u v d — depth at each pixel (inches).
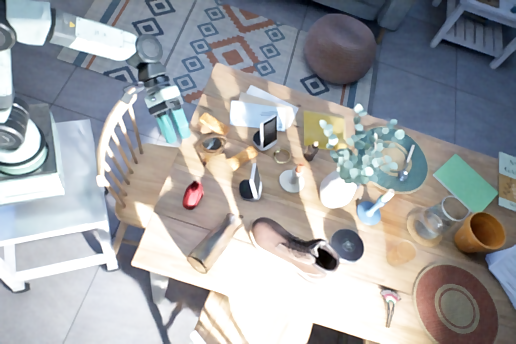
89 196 60.99
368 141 70.60
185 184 60.20
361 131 51.49
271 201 61.83
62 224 58.37
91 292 78.67
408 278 60.73
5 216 57.31
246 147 65.26
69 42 38.38
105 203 78.67
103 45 39.40
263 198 61.79
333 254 53.84
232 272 55.74
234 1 122.92
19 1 36.14
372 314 57.13
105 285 79.73
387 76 121.90
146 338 77.02
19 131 46.20
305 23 124.99
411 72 124.76
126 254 83.18
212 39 114.04
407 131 73.76
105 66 102.60
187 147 63.06
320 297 56.69
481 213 62.79
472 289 61.81
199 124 65.40
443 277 61.77
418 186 68.44
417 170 69.91
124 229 73.45
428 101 120.65
